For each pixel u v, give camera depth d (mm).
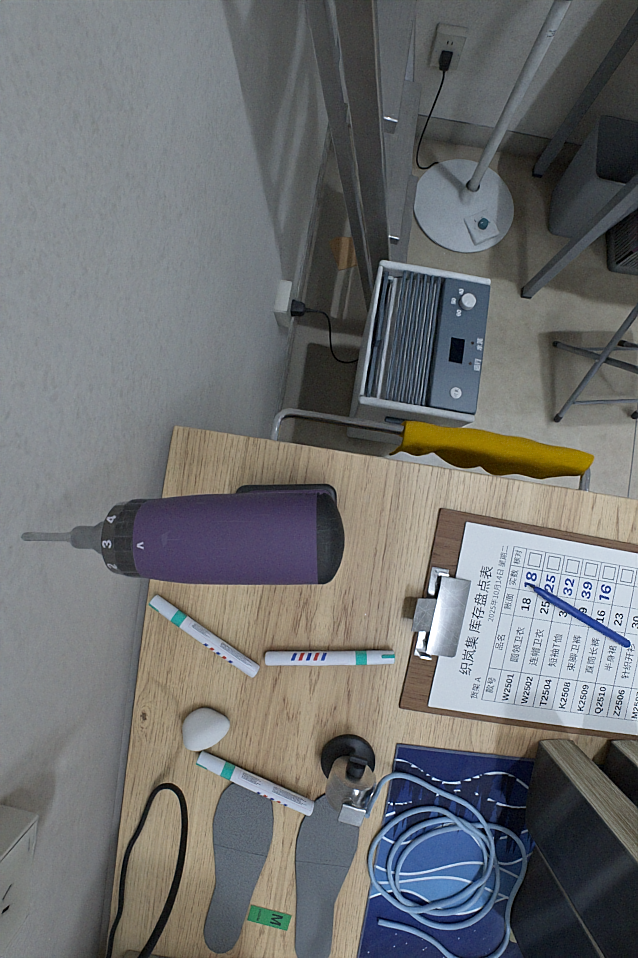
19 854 207
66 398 250
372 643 382
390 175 713
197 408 502
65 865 310
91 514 300
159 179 309
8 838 203
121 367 310
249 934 370
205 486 389
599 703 372
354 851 370
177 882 231
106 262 265
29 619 241
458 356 676
